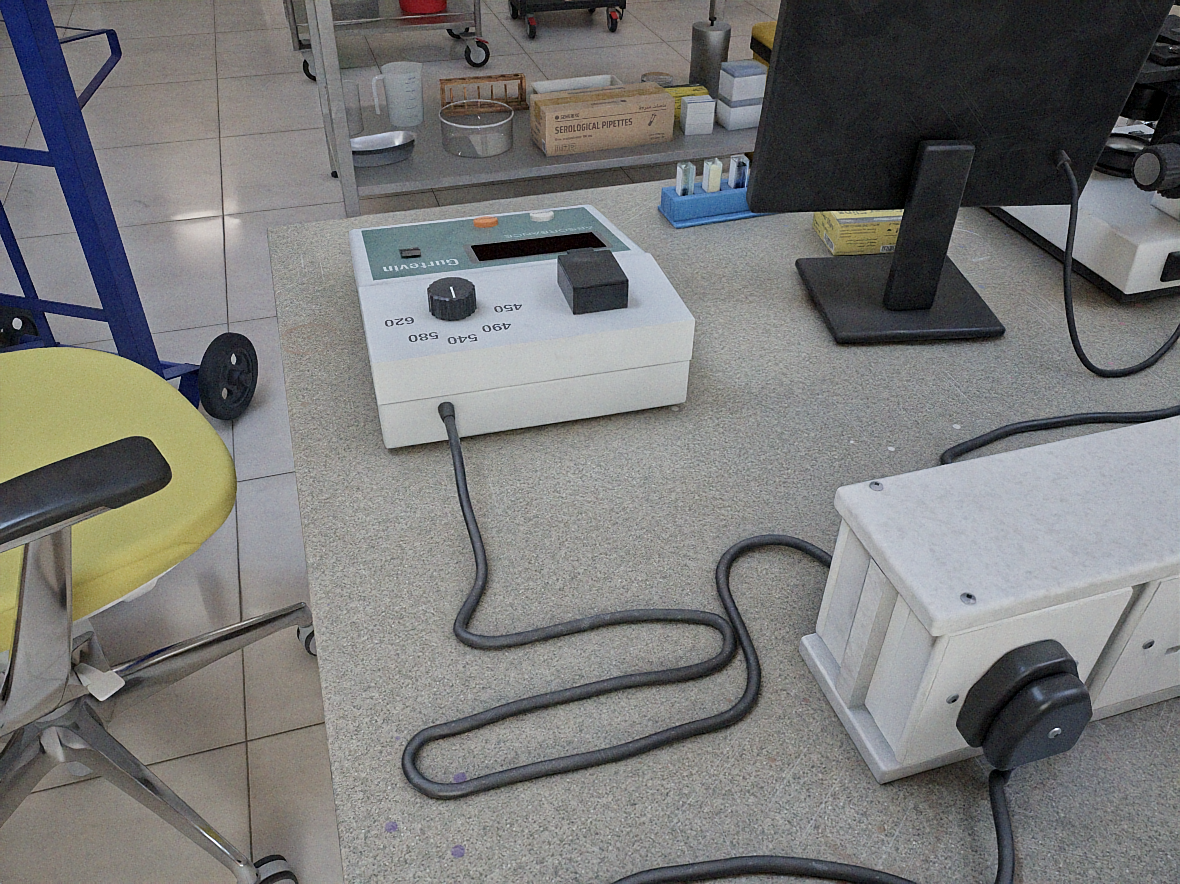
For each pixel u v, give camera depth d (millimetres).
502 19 4309
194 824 1183
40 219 2724
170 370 1938
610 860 406
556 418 628
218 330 2288
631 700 469
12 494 785
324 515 567
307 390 663
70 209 1611
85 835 1306
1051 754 405
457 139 2702
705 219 867
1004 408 658
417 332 593
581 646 494
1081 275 805
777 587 527
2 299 1778
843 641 462
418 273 655
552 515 569
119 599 1021
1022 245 846
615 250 685
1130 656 431
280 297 759
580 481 593
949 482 426
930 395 669
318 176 2976
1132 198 792
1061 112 662
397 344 582
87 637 1090
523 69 3785
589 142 2630
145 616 1604
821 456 616
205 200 2834
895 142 668
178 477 1089
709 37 2863
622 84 2942
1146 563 390
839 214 819
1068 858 409
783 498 584
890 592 405
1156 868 406
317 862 1281
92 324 2301
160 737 1425
